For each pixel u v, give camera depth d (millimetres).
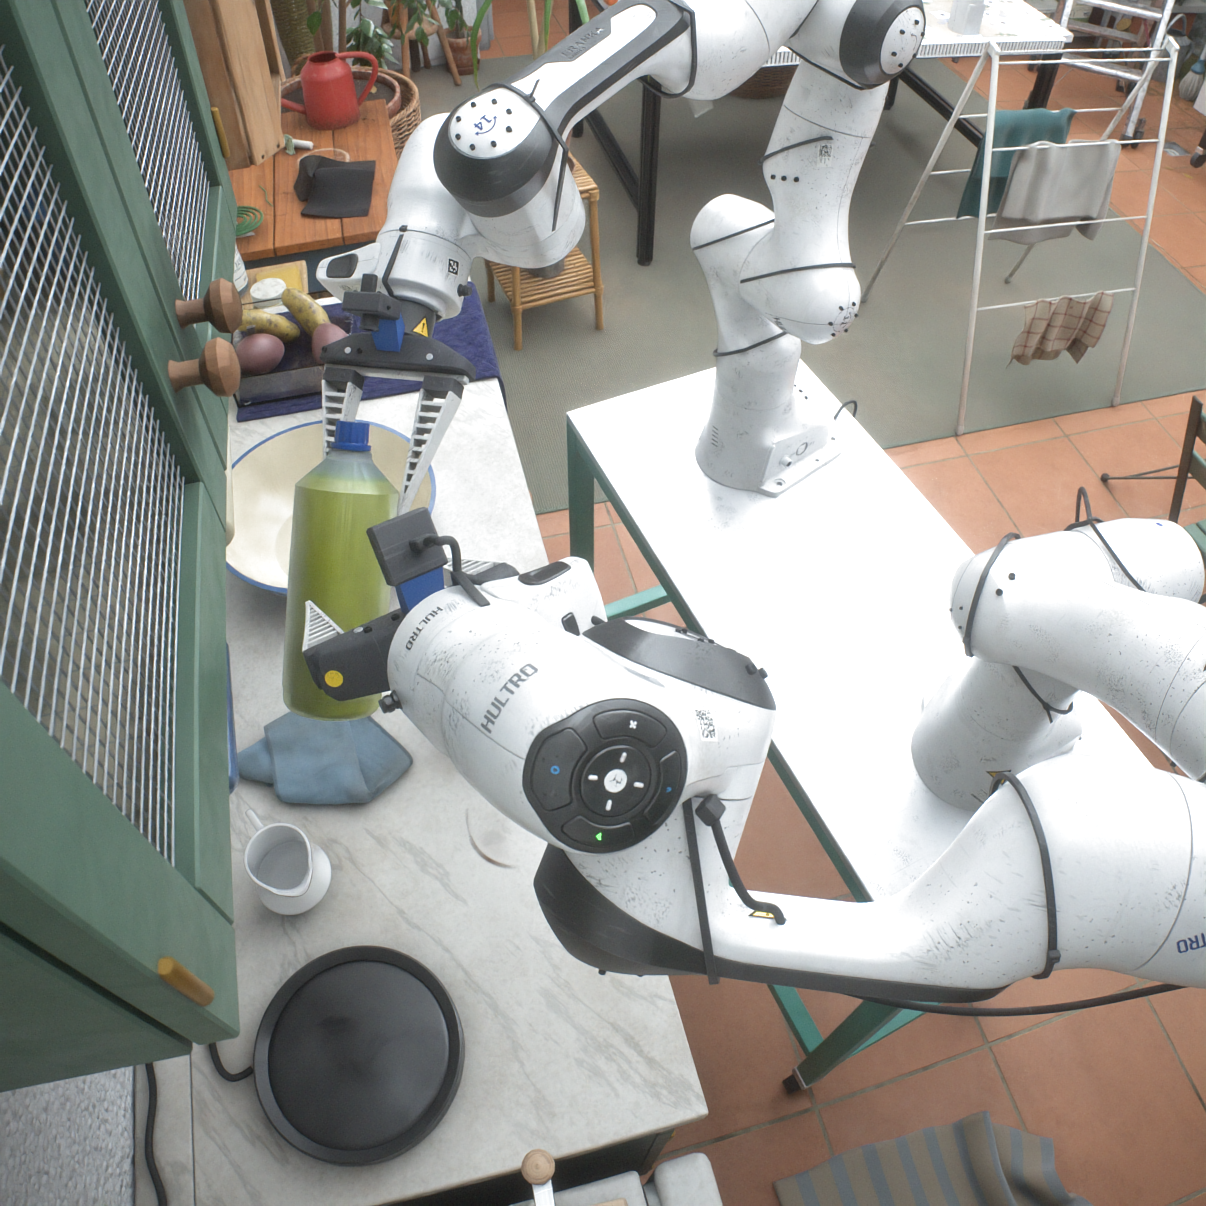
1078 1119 1438
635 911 452
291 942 829
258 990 799
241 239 1762
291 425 1281
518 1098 748
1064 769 466
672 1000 805
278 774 922
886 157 3567
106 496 500
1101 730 1103
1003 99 4007
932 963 448
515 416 2541
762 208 1150
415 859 888
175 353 455
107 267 371
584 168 3439
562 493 2360
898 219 3259
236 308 476
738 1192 1377
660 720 394
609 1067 767
